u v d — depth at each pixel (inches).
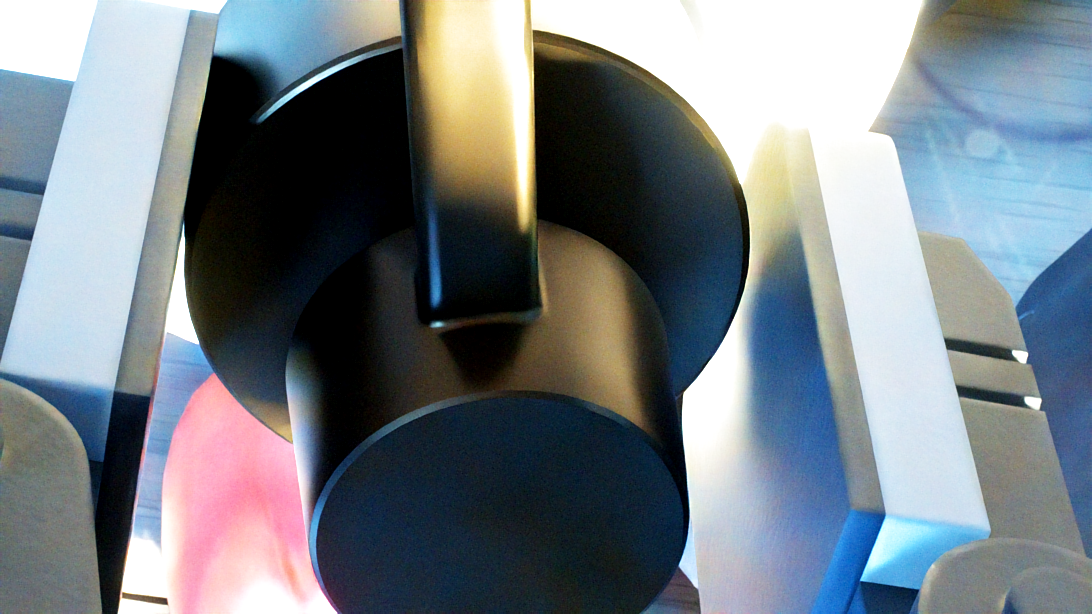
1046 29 18.23
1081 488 15.24
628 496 4.68
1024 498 4.77
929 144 18.64
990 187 18.71
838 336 4.79
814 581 4.52
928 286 5.00
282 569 17.35
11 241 4.71
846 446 4.50
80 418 4.20
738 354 5.45
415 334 4.65
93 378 4.19
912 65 18.44
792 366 4.95
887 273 5.01
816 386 4.74
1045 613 4.08
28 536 3.78
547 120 5.12
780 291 5.16
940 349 4.83
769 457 5.01
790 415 4.90
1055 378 16.95
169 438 20.21
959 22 18.28
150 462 20.31
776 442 4.98
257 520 17.54
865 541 4.40
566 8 5.12
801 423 4.81
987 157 18.63
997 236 18.84
